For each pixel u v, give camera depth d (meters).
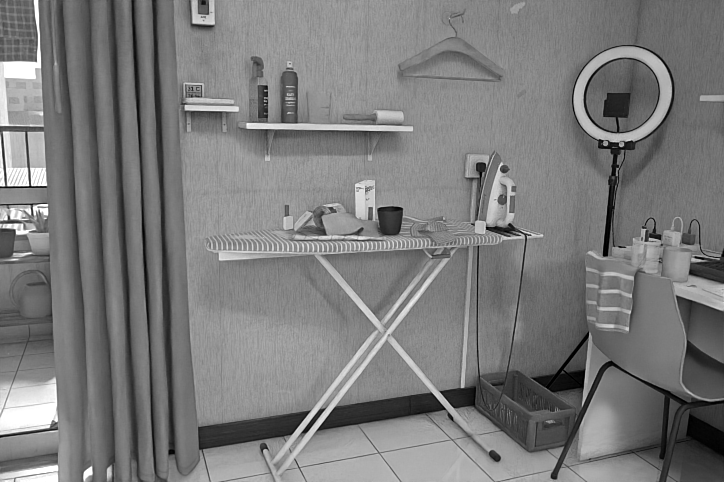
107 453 2.108
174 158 1.881
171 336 2.021
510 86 2.481
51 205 1.813
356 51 2.229
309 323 2.365
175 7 1.989
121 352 1.926
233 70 2.090
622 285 1.787
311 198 2.273
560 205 2.681
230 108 1.979
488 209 2.274
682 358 1.685
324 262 2.054
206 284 2.195
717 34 2.302
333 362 2.433
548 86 2.545
